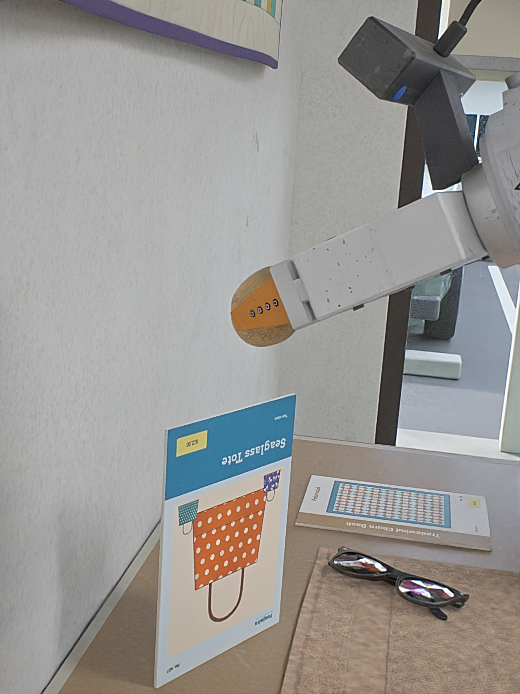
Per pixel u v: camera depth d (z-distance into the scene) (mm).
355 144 1829
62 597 782
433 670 805
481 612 906
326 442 1355
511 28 1799
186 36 894
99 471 844
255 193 1465
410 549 1038
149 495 1024
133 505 966
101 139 760
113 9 691
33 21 612
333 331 1918
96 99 739
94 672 779
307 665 801
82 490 804
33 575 713
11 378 636
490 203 468
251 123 1374
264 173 1526
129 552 969
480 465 1306
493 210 468
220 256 1258
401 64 440
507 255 479
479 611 907
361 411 1946
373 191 1843
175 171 991
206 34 969
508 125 454
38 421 691
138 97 843
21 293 637
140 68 840
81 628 840
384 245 455
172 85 946
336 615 884
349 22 1781
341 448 1335
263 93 1443
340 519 1093
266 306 506
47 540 734
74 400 761
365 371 1926
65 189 695
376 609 899
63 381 732
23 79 606
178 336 1078
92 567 853
